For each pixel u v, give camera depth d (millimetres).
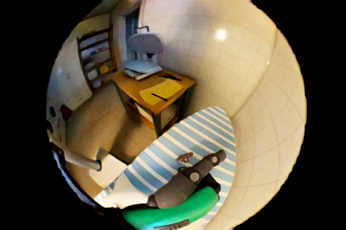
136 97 514
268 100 243
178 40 612
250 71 408
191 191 53
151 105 479
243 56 379
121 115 1283
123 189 119
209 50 531
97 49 1093
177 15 402
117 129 1083
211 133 307
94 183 327
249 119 411
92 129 926
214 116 376
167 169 200
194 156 238
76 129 743
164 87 633
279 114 132
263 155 146
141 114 1126
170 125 1058
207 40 476
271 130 163
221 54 492
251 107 440
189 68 764
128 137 1040
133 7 386
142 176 170
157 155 227
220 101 770
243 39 282
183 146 260
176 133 293
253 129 317
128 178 153
